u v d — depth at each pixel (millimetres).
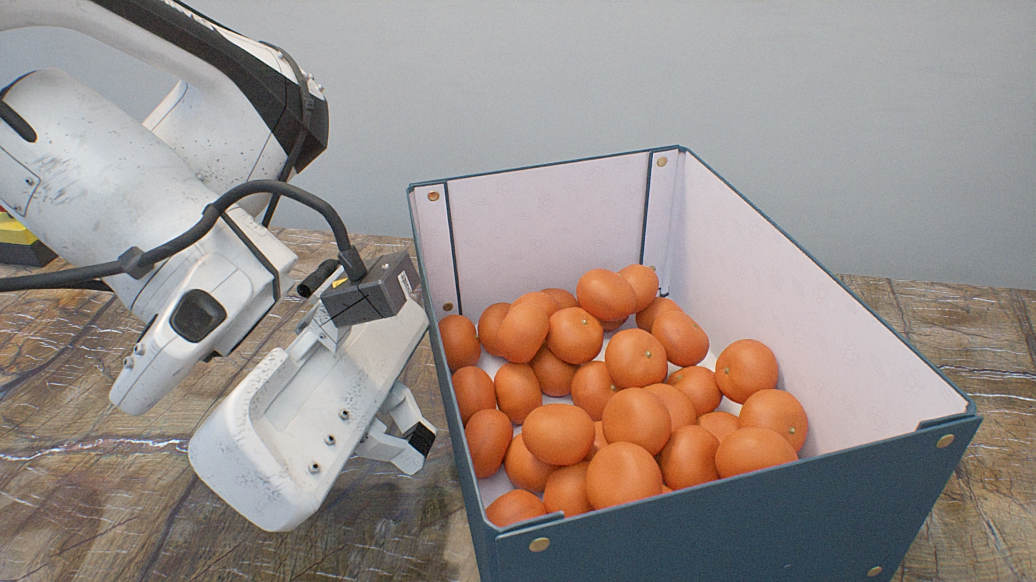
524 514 428
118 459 542
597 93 801
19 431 571
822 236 852
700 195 580
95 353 653
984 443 525
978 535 460
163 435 562
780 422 457
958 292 685
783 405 461
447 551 464
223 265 356
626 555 313
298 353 380
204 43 382
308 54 849
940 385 350
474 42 794
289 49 850
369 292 352
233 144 425
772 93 758
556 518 287
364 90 863
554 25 763
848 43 710
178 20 368
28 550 476
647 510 295
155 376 320
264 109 421
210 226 340
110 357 647
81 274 325
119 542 479
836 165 793
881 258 854
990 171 760
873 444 312
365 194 964
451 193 565
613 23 748
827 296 432
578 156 856
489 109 843
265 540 476
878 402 400
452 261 601
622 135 826
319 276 455
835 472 318
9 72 965
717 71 756
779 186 824
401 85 848
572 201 602
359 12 802
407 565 456
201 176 392
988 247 815
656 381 519
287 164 451
